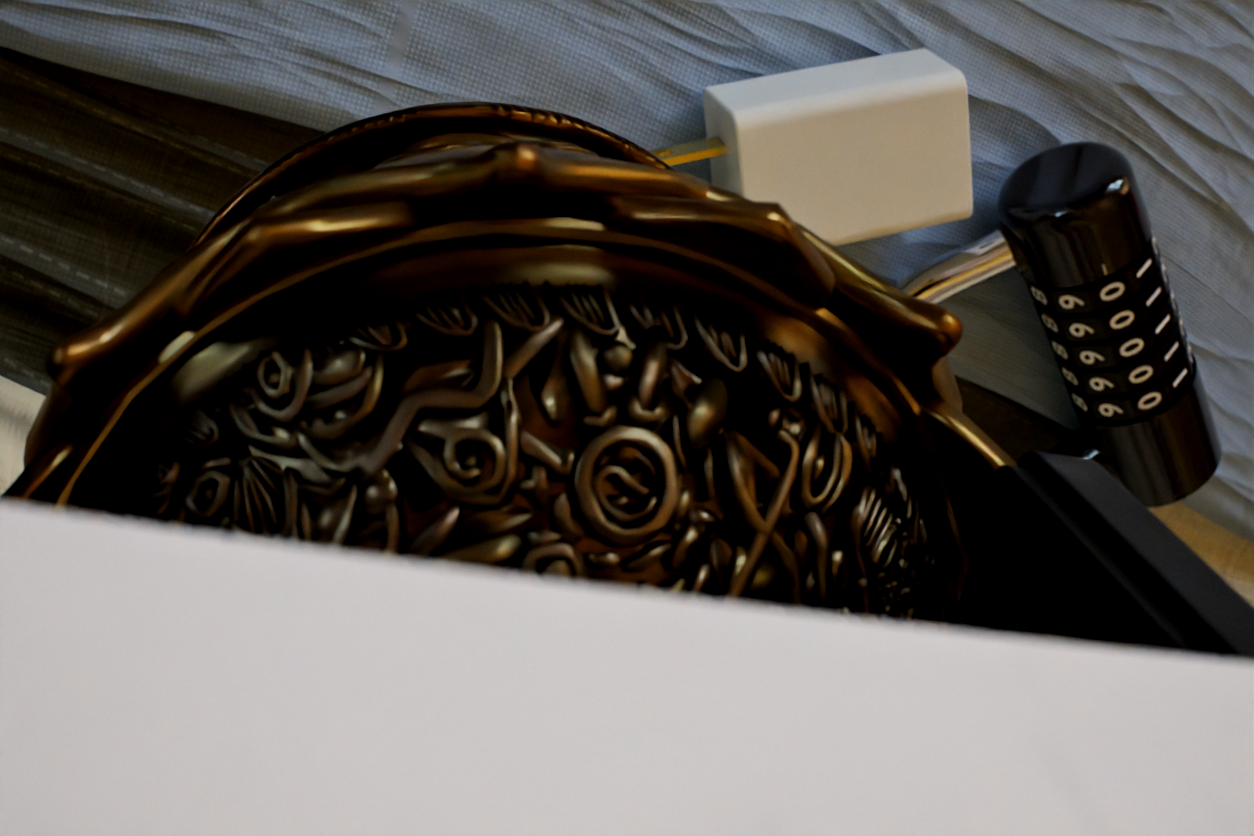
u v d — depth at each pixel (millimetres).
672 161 302
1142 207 321
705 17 309
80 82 281
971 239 345
